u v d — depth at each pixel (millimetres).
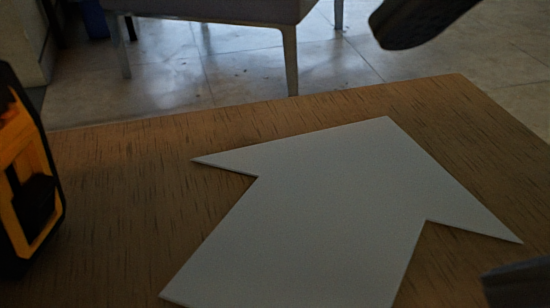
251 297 163
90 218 199
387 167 216
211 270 173
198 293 165
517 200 198
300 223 190
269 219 192
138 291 169
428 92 269
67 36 2286
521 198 199
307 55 2034
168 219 196
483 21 2252
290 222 191
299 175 213
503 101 1691
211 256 178
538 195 200
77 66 2029
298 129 245
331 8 2451
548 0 2432
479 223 187
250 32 2246
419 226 186
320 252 178
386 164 217
